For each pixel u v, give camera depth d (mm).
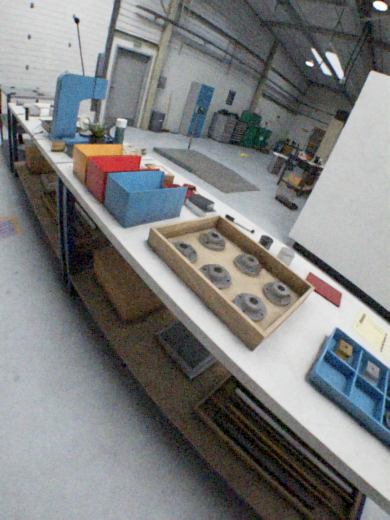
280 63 8540
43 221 1599
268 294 645
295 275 695
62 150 1079
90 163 777
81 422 885
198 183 3831
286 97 10418
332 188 2386
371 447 360
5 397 829
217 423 906
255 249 777
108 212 757
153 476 802
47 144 1125
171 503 732
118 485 733
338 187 2338
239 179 4657
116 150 1014
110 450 835
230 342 499
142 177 816
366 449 355
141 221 744
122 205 683
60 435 808
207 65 6502
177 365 1089
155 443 920
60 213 1169
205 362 1121
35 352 1053
